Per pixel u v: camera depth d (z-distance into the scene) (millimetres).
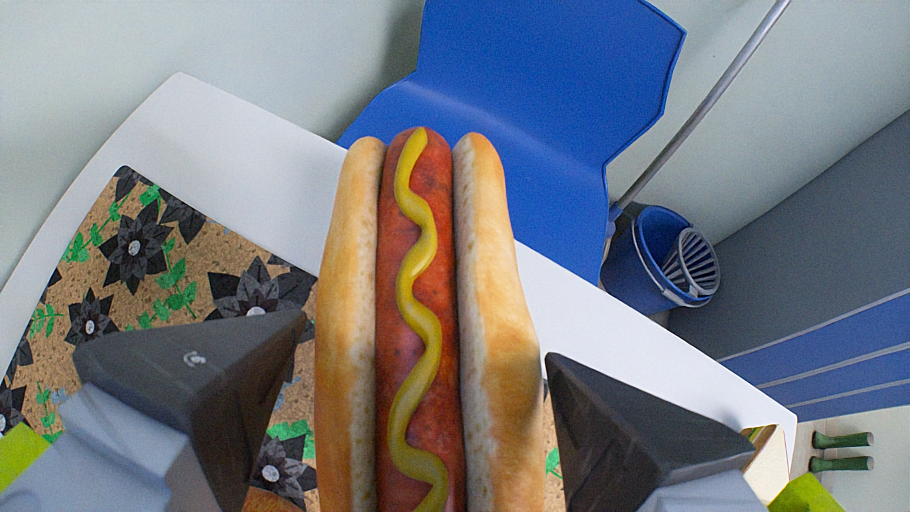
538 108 601
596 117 566
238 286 171
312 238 197
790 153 638
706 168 859
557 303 219
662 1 562
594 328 219
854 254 436
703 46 593
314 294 181
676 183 963
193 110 208
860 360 467
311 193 207
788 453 221
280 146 215
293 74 438
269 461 140
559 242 577
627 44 446
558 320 215
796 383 696
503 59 554
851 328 431
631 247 965
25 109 101
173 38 206
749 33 490
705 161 843
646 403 65
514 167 628
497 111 622
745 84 595
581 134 598
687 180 931
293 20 357
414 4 650
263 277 177
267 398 65
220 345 55
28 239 137
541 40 504
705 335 914
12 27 69
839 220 505
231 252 177
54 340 116
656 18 389
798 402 769
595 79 518
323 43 457
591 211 611
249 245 181
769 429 178
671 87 733
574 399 77
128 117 191
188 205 179
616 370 211
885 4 226
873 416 925
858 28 295
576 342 212
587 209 612
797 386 705
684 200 995
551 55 520
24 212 127
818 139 546
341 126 711
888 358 398
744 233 908
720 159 807
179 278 162
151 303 151
